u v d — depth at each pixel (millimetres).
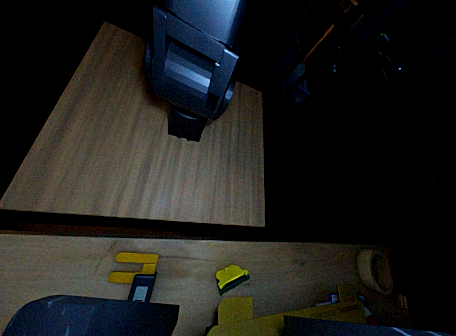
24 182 145
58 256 166
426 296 908
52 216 733
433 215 937
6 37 495
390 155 1007
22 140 769
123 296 178
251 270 248
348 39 935
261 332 134
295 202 1396
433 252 912
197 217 201
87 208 158
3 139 742
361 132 1753
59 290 159
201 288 212
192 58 106
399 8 863
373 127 1648
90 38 1068
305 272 288
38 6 990
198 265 219
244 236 897
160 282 195
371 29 967
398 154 971
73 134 172
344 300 181
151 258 195
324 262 314
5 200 137
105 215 163
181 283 204
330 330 59
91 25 1099
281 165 1463
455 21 1045
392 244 1083
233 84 129
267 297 245
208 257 227
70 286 163
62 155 163
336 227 1498
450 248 860
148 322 69
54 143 163
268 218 1227
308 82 2173
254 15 2110
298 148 1644
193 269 215
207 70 110
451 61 1219
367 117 1722
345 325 53
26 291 151
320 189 1473
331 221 1516
